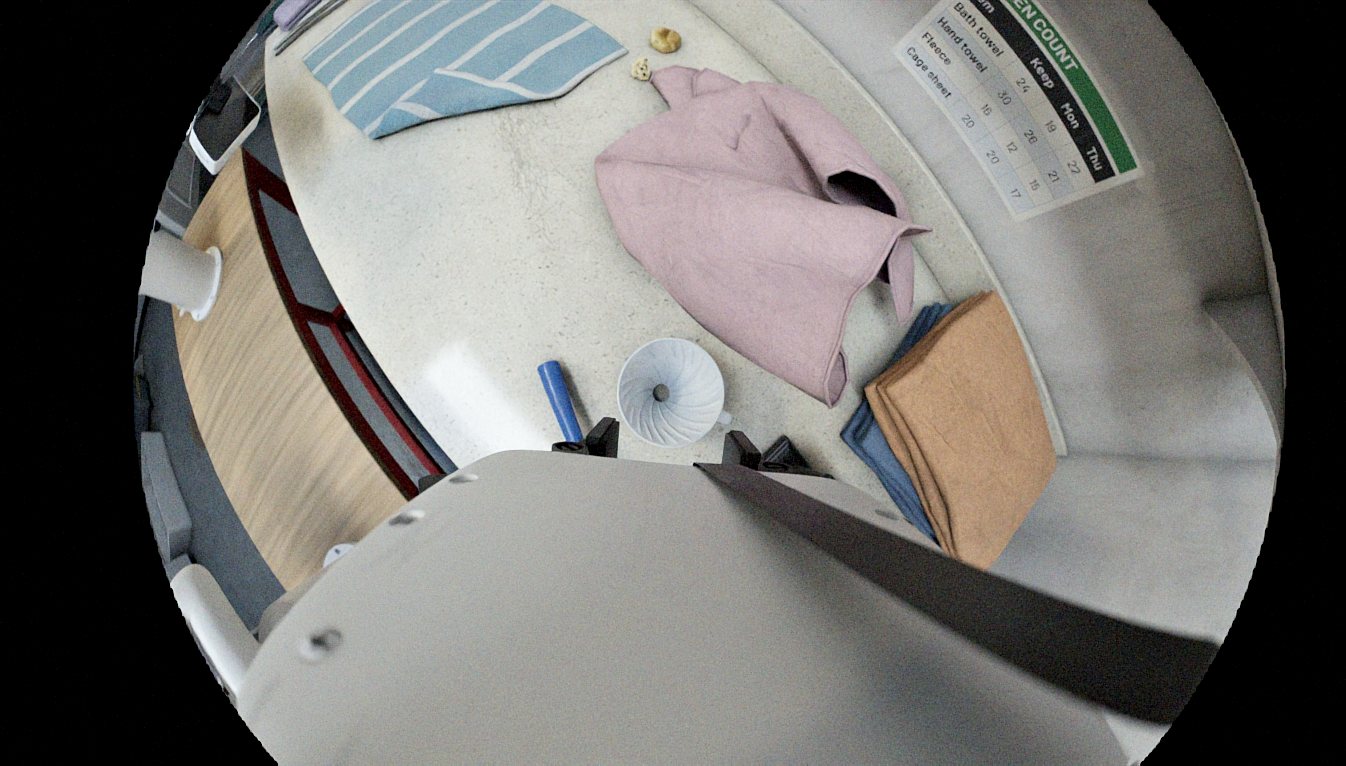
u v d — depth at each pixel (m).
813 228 0.321
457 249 0.361
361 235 0.324
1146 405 0.336
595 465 0.079
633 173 0.347
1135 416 0.362
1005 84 0.271
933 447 0.379
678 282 0.361
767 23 0.412
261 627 0.139
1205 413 0.232
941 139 0.391
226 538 0.698
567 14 0.394
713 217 0.335
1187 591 0.169
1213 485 0.209
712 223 0.337
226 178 0.240
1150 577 0.245
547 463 0.076
